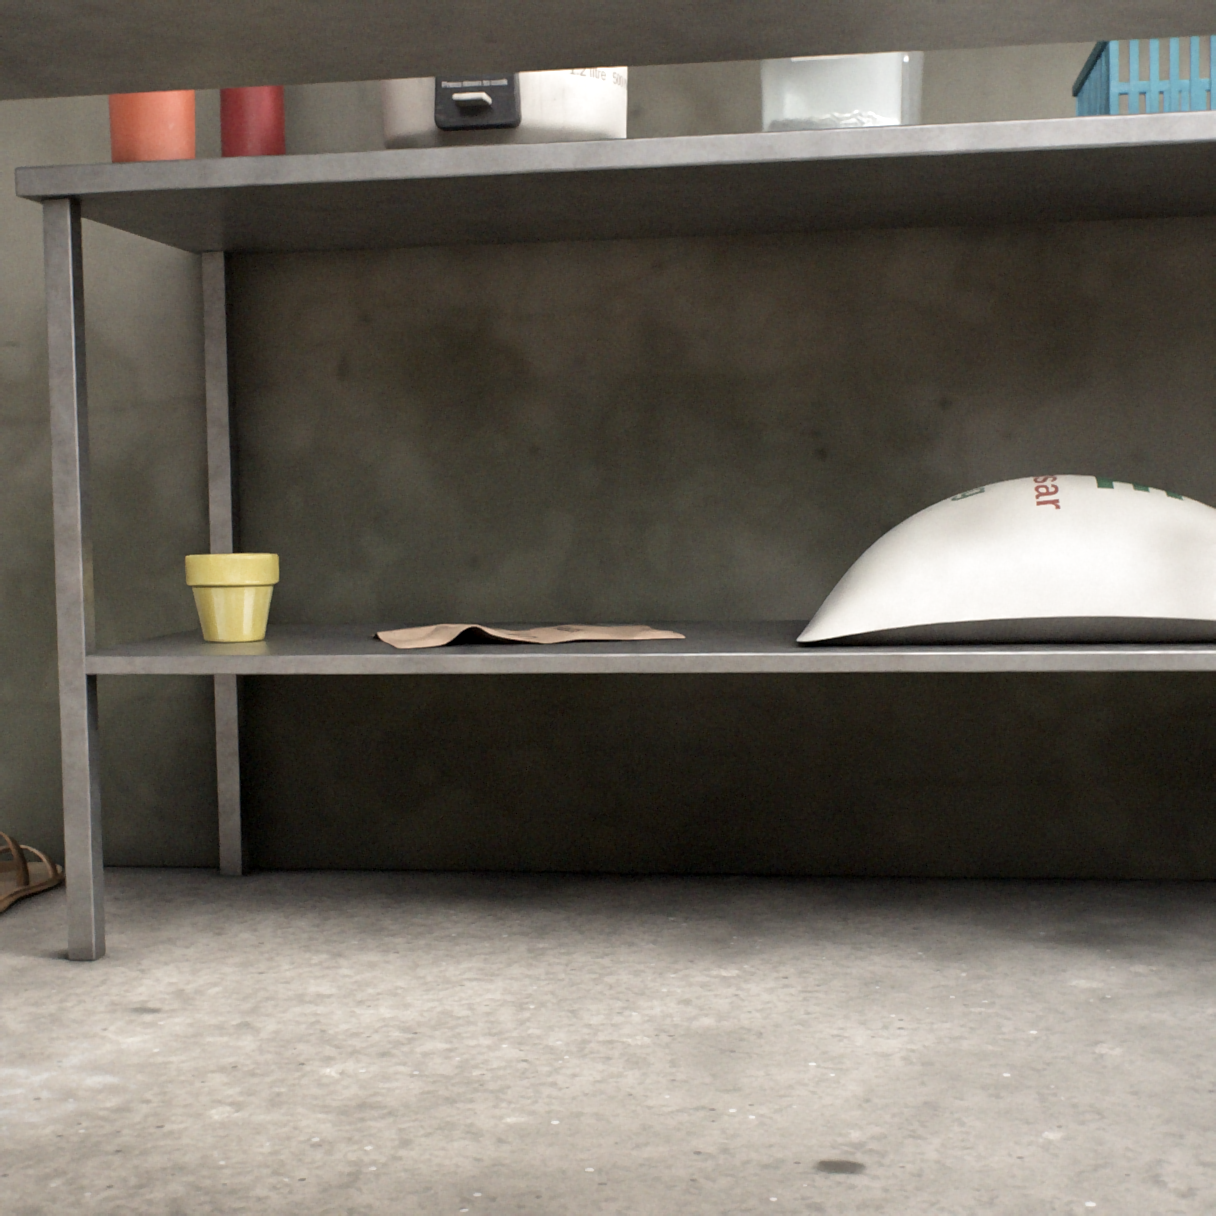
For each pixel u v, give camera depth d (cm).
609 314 240.9
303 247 241.6
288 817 251.5
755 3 92.3
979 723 236.7
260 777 251.7
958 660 187.3
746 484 239.4
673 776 243.1
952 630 193.5
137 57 101.1
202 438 250.2
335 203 206.2
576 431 242.4
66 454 200.5
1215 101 188.3
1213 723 232.3
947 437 235.2
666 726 242.8
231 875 247.9
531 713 245.5
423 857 248.9
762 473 239.0
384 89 209.0
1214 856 233.2
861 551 237.7
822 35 99.0
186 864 254.1
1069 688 234.7
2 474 254.9
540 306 242.2
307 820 251.1
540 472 243.5
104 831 255.6
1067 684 234.7
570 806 245.4
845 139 184.0
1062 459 233.2
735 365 238.8
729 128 237.2
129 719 254.1
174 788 253.7
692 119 237.8
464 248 243.3
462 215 216.6
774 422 238.4
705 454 240.0
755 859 242.1
